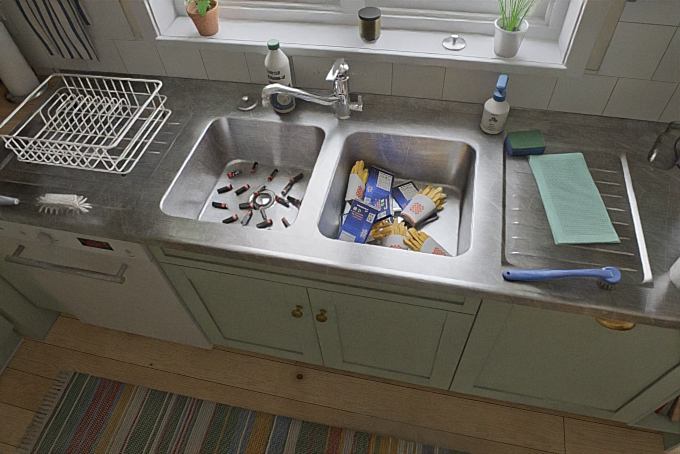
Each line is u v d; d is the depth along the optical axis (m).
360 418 1.717
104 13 1.385
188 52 1.434
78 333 1.999
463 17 1.303
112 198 1.251
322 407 1.750
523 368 1.369
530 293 0.994
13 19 1.476
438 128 1.344
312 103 1.450
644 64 1.147
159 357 1.911
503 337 1.247
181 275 1.367
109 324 1.832
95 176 1.310
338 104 1.353
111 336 1.982
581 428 1.647
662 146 1.251
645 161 1.219
